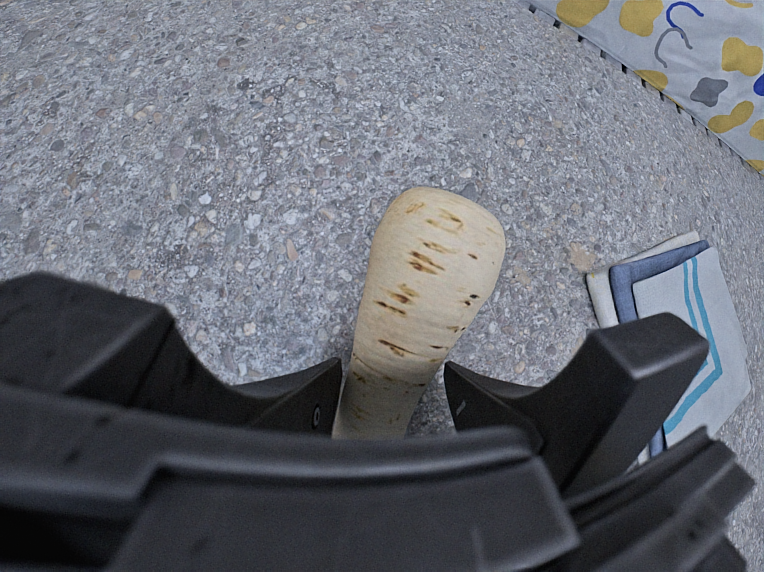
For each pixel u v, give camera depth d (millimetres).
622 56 391
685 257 224
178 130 90
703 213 296
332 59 172
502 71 255
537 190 203
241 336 70
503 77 251
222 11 134
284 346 79
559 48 327
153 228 64
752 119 408
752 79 360
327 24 183
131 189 63
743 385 176
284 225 107
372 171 150
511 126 225
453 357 116
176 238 70
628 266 185
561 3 356
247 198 102
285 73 146
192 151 92
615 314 165
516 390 58
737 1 294
